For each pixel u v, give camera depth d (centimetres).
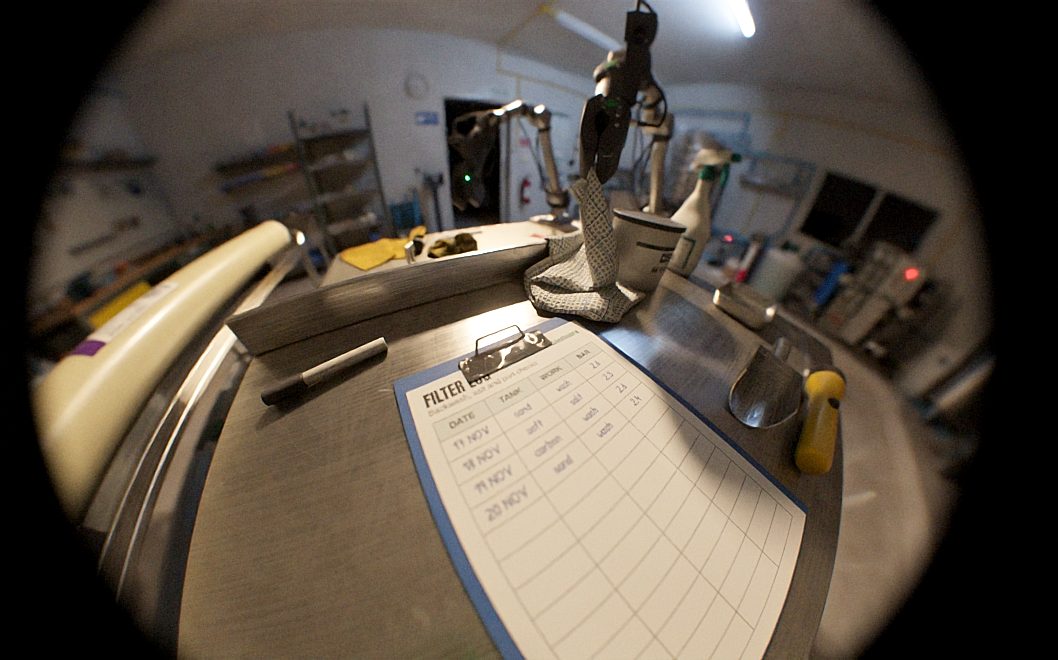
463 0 106.5
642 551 8.6
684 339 24.5
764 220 204.0
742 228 234.5
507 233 83.3
